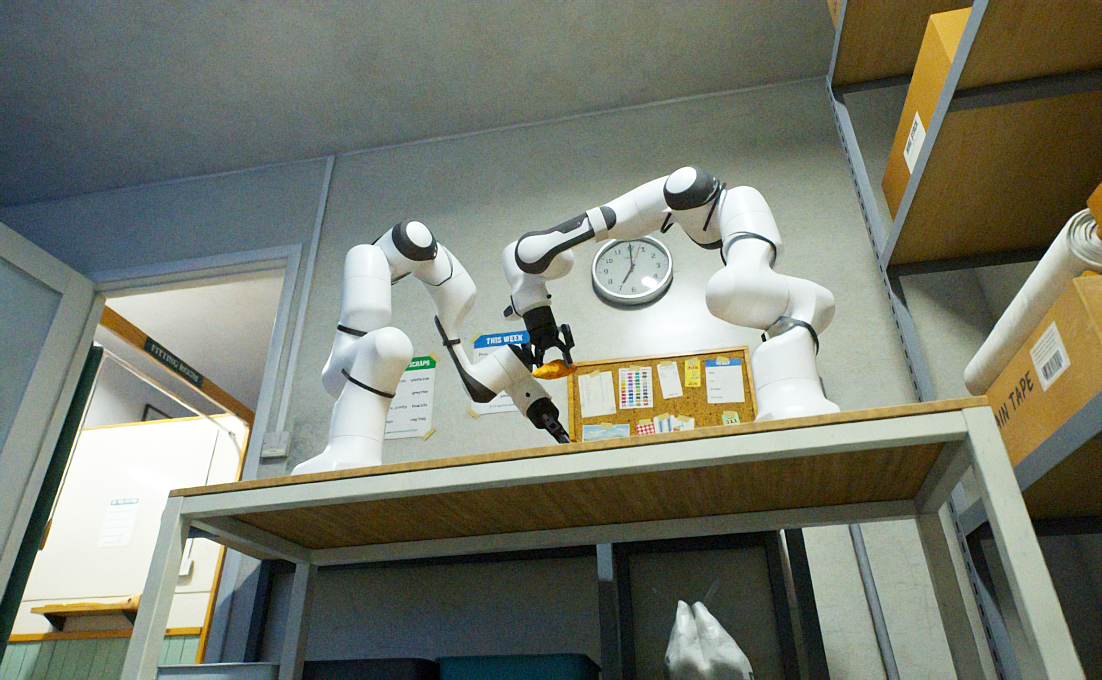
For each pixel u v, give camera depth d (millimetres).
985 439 906
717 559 1880
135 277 2836
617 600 1880
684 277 2324
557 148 2718
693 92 2681
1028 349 1069
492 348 2337
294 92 2666
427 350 2388
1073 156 1328
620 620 1809
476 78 2616
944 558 1212
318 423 2334
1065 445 933
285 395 2395
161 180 3076
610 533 1398
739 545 1845
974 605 1711
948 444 1019
